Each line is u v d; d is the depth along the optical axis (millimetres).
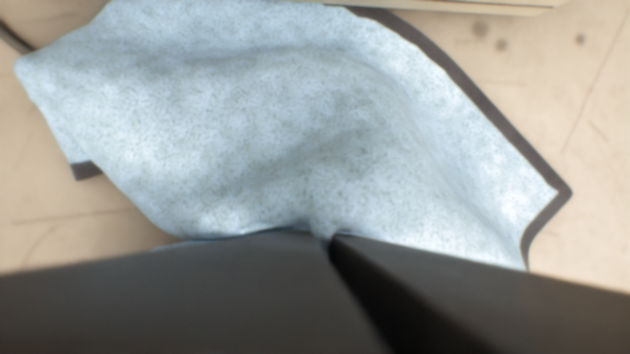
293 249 52
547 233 188
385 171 101
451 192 127
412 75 170
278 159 121
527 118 182
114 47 145
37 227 160
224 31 159
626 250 193
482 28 175
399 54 169
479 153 177
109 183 162
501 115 177
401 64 169
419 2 154
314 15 164
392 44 168
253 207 103
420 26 172
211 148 128
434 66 171
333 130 120
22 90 155
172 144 131
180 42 154
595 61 183
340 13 165
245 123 128
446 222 109
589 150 187
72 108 132
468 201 153
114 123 132
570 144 185
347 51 164
